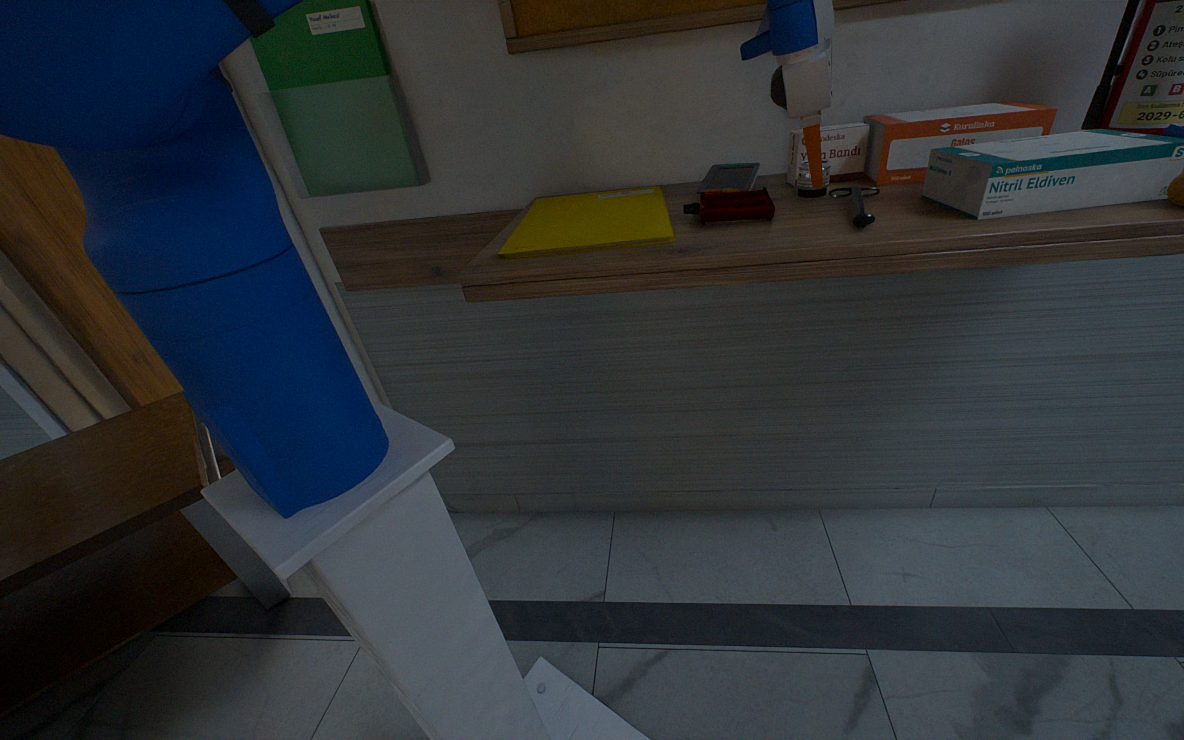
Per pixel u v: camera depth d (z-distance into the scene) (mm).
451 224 990
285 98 882
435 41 833
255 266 274
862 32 778
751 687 998
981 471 1247
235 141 287
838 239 562
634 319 1091
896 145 716
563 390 1215
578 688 1021
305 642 1189
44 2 186
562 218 757
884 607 1108
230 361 278
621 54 821
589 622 1154
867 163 788
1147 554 1147
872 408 1169
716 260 568
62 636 1096
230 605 1303
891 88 816
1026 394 1113
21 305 1337
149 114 220
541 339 1139
